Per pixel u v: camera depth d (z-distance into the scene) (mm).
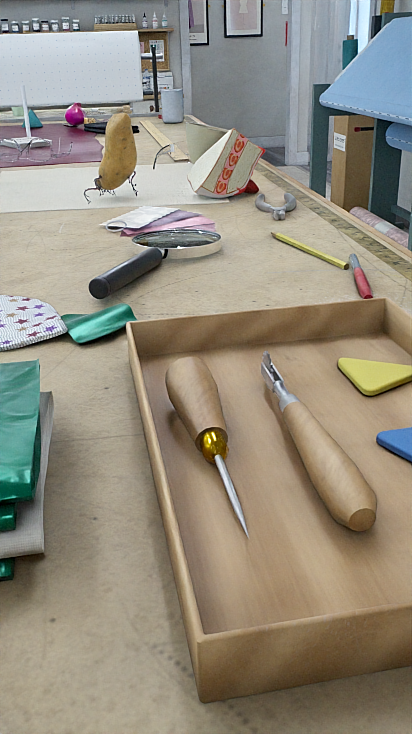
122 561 303
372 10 4717
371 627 235
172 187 1131
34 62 2289
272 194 1052
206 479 354
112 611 276
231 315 500
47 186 1163
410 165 4383
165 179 1203
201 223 881
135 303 615
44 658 256
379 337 518
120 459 380
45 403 391
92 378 476
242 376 464
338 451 331
